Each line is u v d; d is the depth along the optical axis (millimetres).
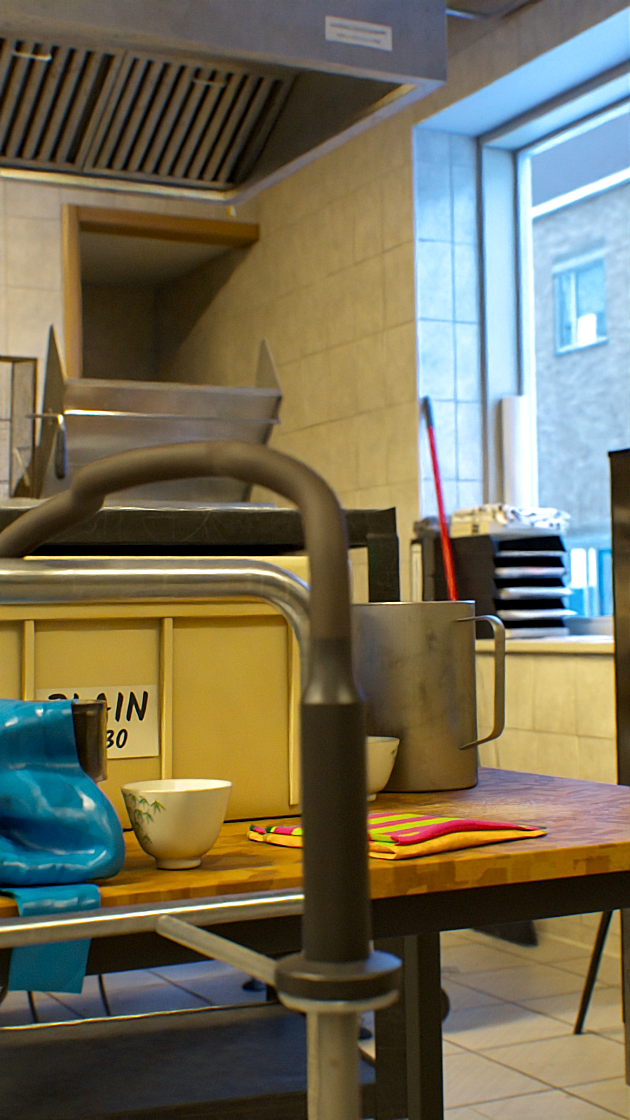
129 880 1075
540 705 4430
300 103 4108
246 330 6166
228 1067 2486
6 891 1029
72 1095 2352
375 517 2388
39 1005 3723
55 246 5693
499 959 4122
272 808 1384
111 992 3838
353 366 5392
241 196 4375
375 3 3394
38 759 1082
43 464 3896
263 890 1071
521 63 4493
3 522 2212
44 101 3981
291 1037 2658
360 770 733
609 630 4731
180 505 3940
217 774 1360
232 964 837
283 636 1390
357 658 1612
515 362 5151
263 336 6029
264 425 4058
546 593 4658
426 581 4916
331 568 737
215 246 6229
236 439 786
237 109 4166
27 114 4004
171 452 829
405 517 5087
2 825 1084
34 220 5660
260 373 4106
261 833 1266
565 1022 3482
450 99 4830
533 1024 3463
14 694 1279
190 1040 2651
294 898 976
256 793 1377
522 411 5062
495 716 1557
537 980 3878
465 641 1600
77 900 1005
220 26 3226
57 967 1005
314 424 5654
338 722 729
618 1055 3209
